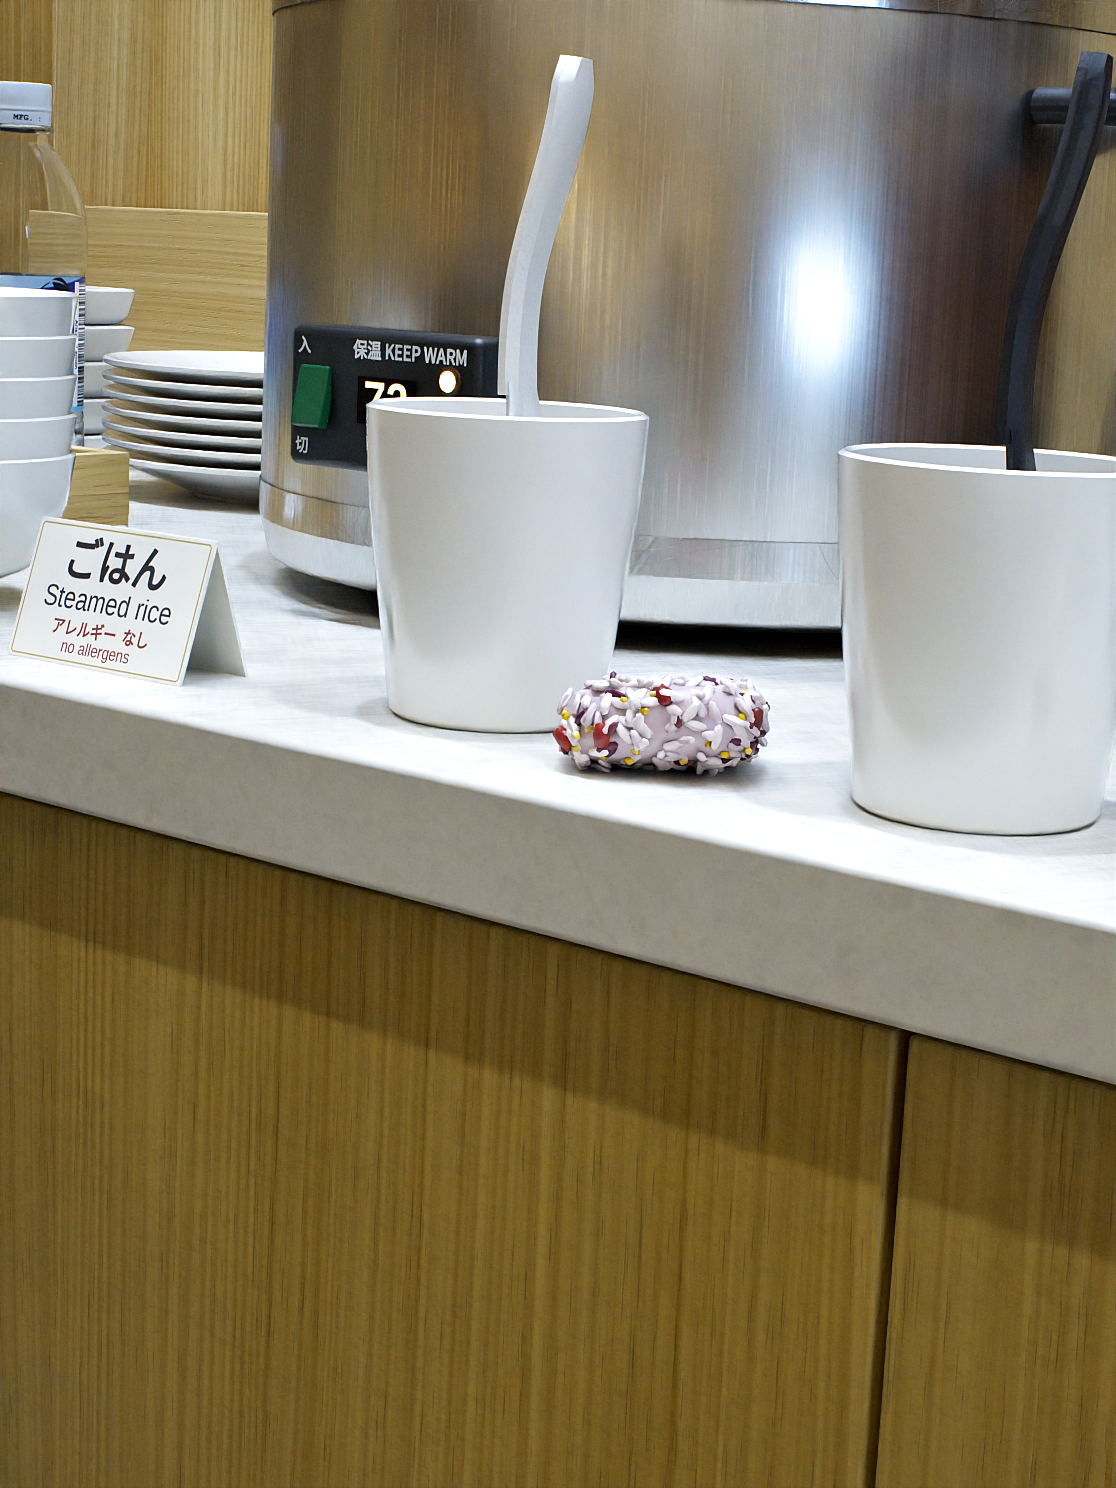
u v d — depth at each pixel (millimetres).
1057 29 990
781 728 857
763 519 983
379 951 816
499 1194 795
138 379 1430
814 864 679
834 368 977
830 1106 712
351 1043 828
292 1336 862
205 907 865
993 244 991
